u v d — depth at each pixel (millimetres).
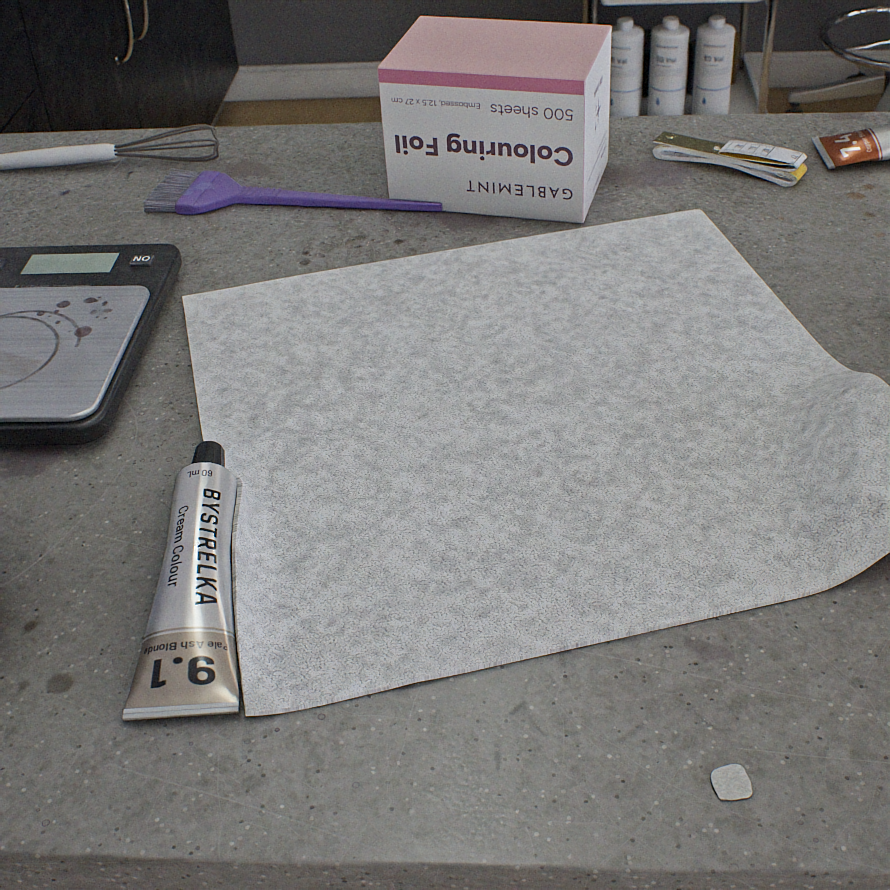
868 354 683
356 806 470
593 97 789
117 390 669
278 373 694
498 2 3087
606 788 470
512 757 484
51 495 624
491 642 528
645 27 3105
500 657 521
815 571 549
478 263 776
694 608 537
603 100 830
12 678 529
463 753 487
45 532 602
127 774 486
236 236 827
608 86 843
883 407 594
